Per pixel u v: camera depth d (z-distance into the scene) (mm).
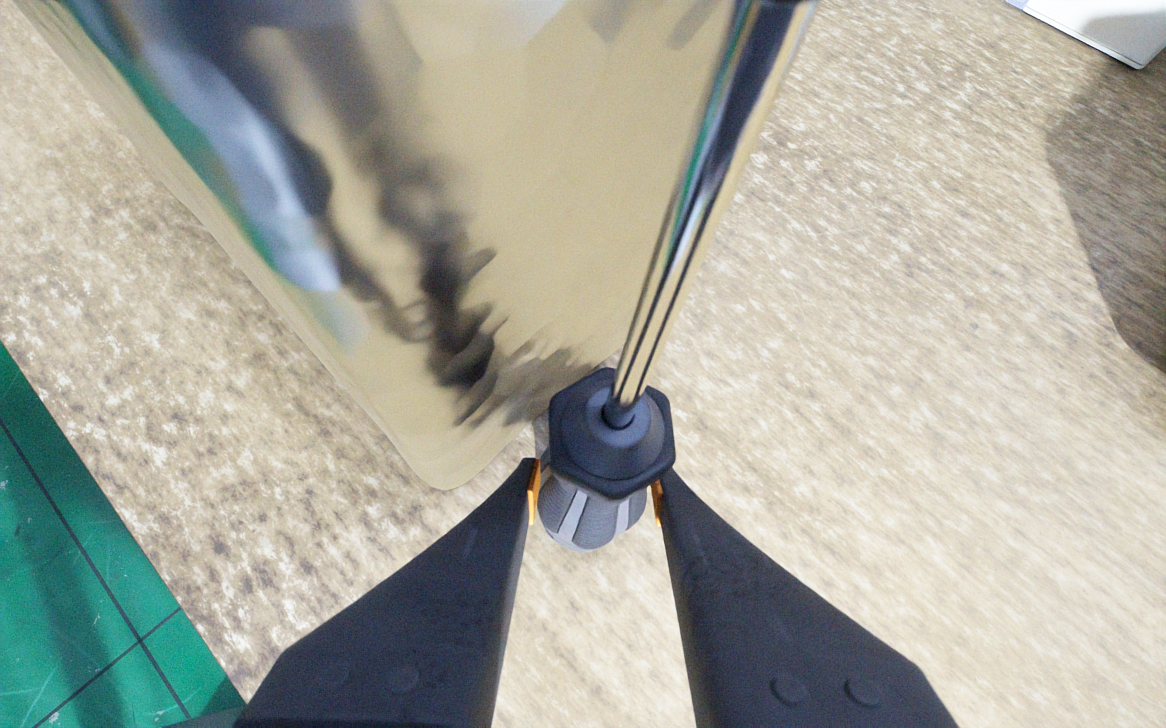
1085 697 191
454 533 115
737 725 72
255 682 178
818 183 289
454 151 74
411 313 96
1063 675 193
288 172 61
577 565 200
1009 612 201
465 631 88
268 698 76
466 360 126
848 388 237
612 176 119
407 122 65
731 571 102
